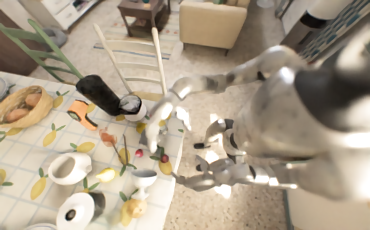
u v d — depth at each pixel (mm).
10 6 1671
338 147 188
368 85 140
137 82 1668
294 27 1148
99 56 1889
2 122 545
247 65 341
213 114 1461
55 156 524
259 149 324
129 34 2067
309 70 239
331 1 893
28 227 404
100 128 580
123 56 1891
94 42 2035
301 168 268
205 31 1602
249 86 1649
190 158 1241
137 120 576
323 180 200
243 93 1598
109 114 585
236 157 555
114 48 713
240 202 1081
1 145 543
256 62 321
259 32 2185
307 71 238
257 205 1072
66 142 550
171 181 485
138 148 541
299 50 1235
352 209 640
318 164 206
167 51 1939
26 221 428
